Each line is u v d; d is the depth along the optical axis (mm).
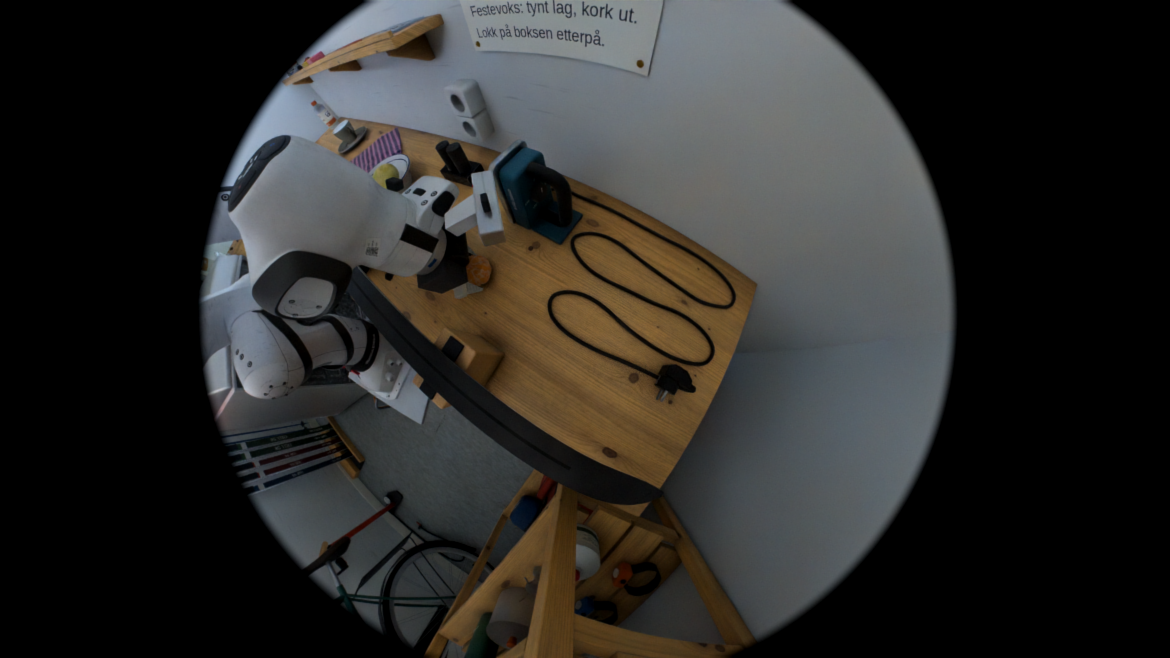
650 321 356
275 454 634
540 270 378
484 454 1086
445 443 1096
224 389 284
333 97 462
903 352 175
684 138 227
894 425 148
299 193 79
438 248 230
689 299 363
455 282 272
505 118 342
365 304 250
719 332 349
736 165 216
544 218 384
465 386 220
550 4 128
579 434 318
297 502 549
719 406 634
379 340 412
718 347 344
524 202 324
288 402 595
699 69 142
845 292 232
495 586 315
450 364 226
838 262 210
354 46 148
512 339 352
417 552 668
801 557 157
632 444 313
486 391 218
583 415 325
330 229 110
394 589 433
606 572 329
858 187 127
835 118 99
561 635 100
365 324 385
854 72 59
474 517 989
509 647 186
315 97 467
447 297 370
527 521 785
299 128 492
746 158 200
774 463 329
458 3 138
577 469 198
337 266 135
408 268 202
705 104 173
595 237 391
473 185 204
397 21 165
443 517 980
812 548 153
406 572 667
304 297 122
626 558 338
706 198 291
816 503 198
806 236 223
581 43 165
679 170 277
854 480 165
